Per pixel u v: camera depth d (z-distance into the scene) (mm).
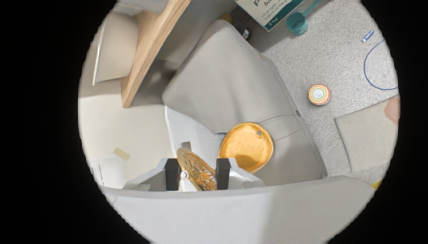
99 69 258
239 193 61
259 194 61
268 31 475
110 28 239
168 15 209
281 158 210
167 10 209
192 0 418
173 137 438
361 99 320
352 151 322
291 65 433
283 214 51
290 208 54
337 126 347
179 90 400
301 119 318
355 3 310
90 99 335
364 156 304
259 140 174
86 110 316
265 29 463
